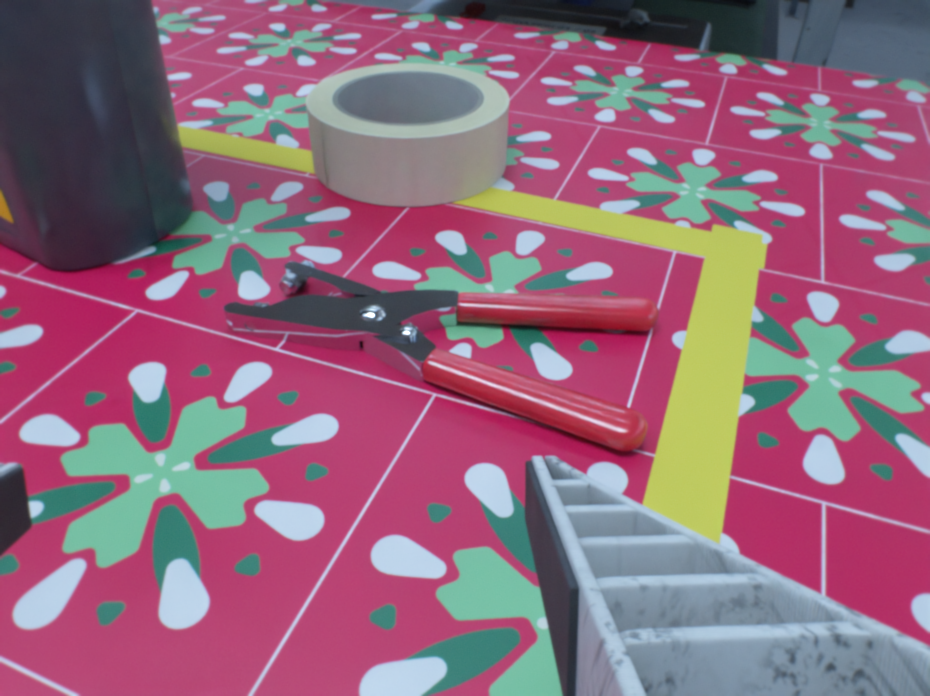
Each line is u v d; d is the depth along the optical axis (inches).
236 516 8.74
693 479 9.33
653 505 8.99
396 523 8.72
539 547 4.06
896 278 13.16
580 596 3.01
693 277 13.02
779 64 22.55
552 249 13.64
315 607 7.83
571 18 39.25
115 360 10.91
